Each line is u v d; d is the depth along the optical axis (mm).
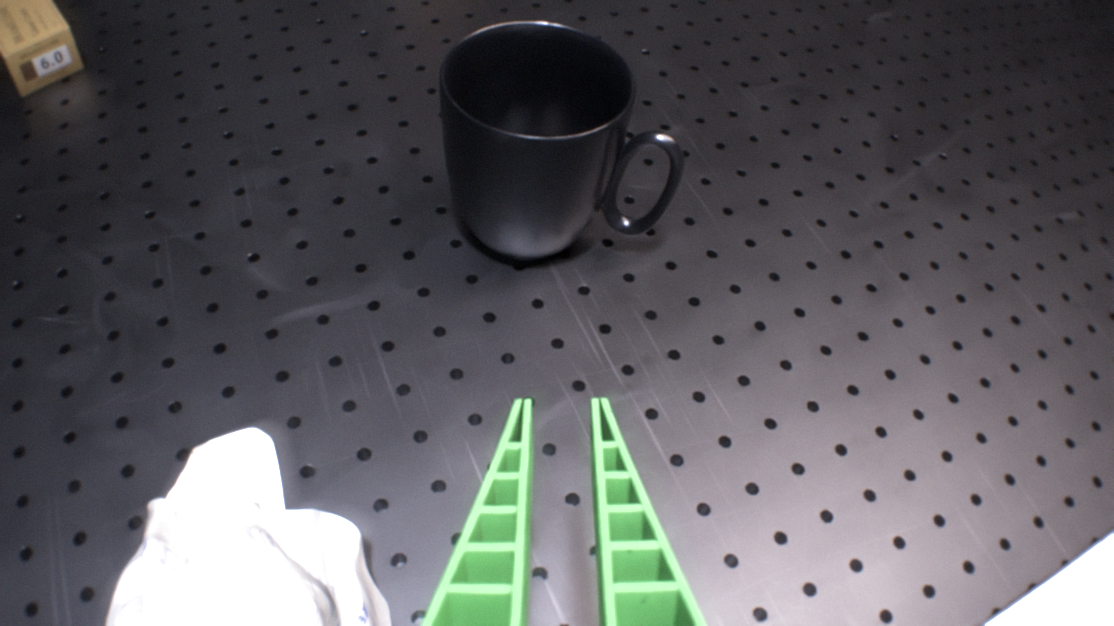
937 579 314
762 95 506
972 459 352
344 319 367
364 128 450
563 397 353
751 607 302
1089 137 531
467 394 350
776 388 367
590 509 322
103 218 391
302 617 236
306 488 315
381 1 533
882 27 583
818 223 443
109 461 310
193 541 275
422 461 328
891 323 398
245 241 390
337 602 260
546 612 294
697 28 548
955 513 334
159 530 267
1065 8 664
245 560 252
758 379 369
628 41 528
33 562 279
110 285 365
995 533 329
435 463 328
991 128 518
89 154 419
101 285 365
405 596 292
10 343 339
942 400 371
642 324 382
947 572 316
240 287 373
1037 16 641
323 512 280
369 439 331
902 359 384
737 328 386
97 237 383
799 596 306
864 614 302
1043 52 600
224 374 343
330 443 328
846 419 360
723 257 414
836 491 336
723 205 438
